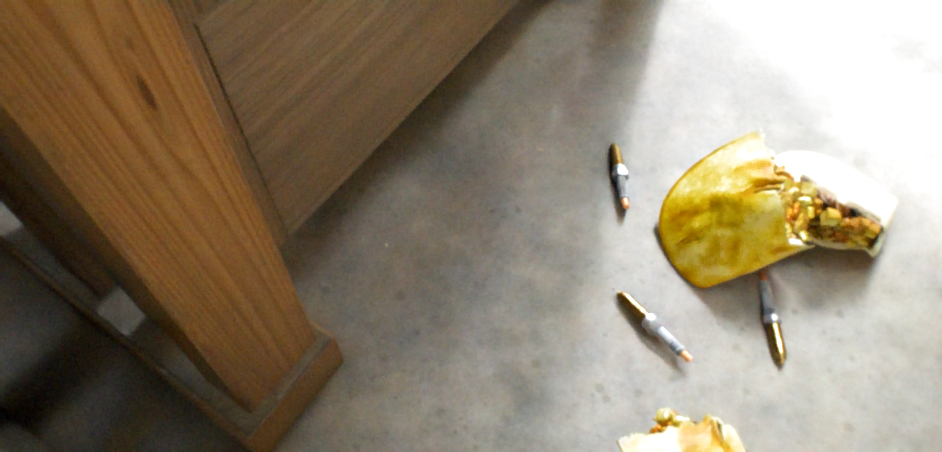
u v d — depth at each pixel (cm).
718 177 57.8
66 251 48.0
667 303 57.6
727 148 59.3
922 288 58.1
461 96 70.9
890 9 77.6
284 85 46.4
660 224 60.7
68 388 54.0
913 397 52.9
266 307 42.5
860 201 58.1
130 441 51.7
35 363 55.2
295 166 51.6
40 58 22.7
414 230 61.9
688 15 77.3
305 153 51.9
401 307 57.6
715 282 57.0
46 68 23.0
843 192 58.4
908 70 72.3
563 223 62.1
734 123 68.4
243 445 51.5
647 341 55.7
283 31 44.0
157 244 31.7
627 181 64.6
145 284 32.5
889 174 64.8
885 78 71.7
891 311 56.9
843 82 71.4
